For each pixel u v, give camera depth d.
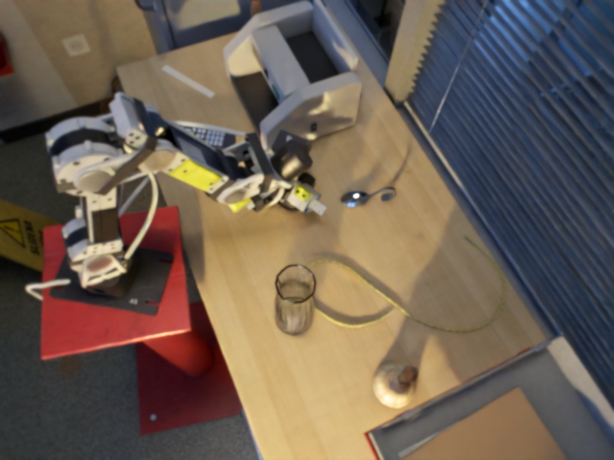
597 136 0.705
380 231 1.035
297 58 1.105
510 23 2.608
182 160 0.659
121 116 0.580
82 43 1.883
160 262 0.935
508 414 0.747
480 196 1.044
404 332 0.943
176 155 0.644
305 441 0.851
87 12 1.793
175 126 0.681
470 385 0.775
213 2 1.255
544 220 0.881
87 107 2.159
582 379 0.750
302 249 1.009
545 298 0.971
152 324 0.892
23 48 1.806
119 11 1.845
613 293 0.804
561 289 0.914
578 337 0.919
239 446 1.659
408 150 1.129
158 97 1.165
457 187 1.138
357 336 0.935
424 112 1.136
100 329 0.884
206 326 1.819
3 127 2.071
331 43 1.064
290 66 1.028
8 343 1.774
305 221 1.038
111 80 2.104
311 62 1.101
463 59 0.930
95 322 0.889
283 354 0.915
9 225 1.657
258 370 0.900
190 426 1.679
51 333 0.877
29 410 1.679
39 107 2.063
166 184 1.062
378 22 2.505
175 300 0.914
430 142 1.142
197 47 1.239
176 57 1.222
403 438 0.737
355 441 0.855
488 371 0.749
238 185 0.767
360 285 0.981
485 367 0.920
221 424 1.686
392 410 0.880
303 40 1.130
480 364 0.922
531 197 0.905
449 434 0.731
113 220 0.702
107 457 1.627
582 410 0.766
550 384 0.782
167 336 1.187
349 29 1.345
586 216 0.794
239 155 0.820
